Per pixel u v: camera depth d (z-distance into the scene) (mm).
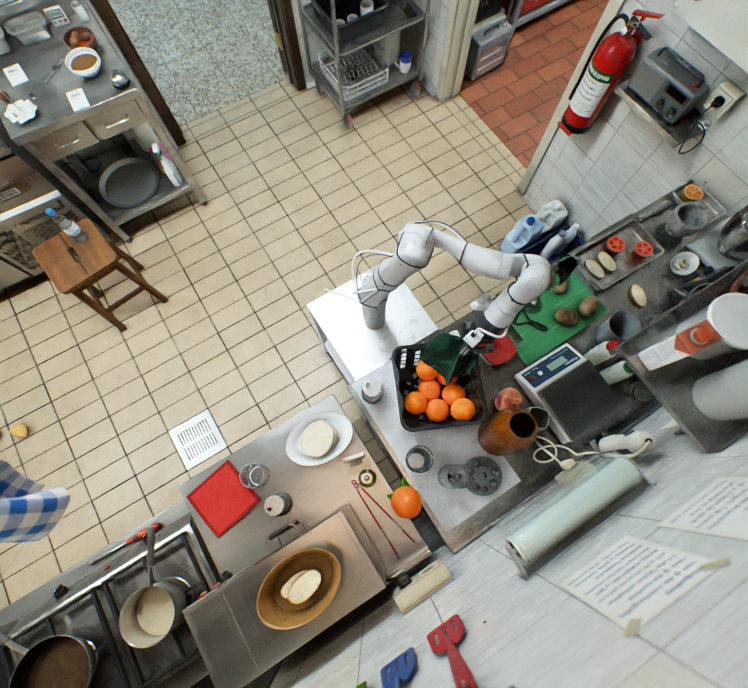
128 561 1329
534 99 2956
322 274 2531
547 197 2539
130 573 1316
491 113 2916
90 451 2211
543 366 1429
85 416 2265
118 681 1231
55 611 1244
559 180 2382
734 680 360
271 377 2337
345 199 2694
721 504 611
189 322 2434
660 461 913
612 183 2086
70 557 2055
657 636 451
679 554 559
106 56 1911
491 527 1246
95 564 1433
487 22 2876
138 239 2600
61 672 1194
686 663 401
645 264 1603
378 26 2422
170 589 1209
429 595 1003
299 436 1390
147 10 3197
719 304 779
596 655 479
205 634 966
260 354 2379
